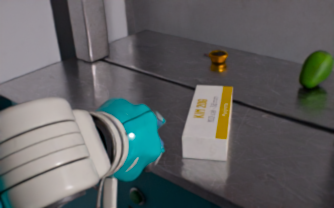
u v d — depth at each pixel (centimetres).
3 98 108.5
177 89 91.3
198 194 61.1
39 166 24.2
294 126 74.5
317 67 85.9
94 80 98.1
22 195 24.0
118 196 82.3
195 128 67.1
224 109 72.5
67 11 116.7
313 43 105.9
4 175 24.4
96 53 108.8
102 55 110.7
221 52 104.2
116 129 33.0
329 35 102.2
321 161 64.5
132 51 115.5
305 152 67.0
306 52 108.2
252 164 64.7
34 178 24.0
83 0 100.7
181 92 89.8
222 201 58.0
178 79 96.3
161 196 71.7
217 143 64.5
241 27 118.8
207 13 125.1
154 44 120.1
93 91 92.5
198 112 72.0
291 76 94.6
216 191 59.2
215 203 59.3
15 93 93.6
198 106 74.0
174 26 136.4
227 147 67.7
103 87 94.2
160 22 140.1
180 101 85.9
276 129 73.9
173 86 92.8
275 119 77.1
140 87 93.2
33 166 24.2
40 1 109.0
